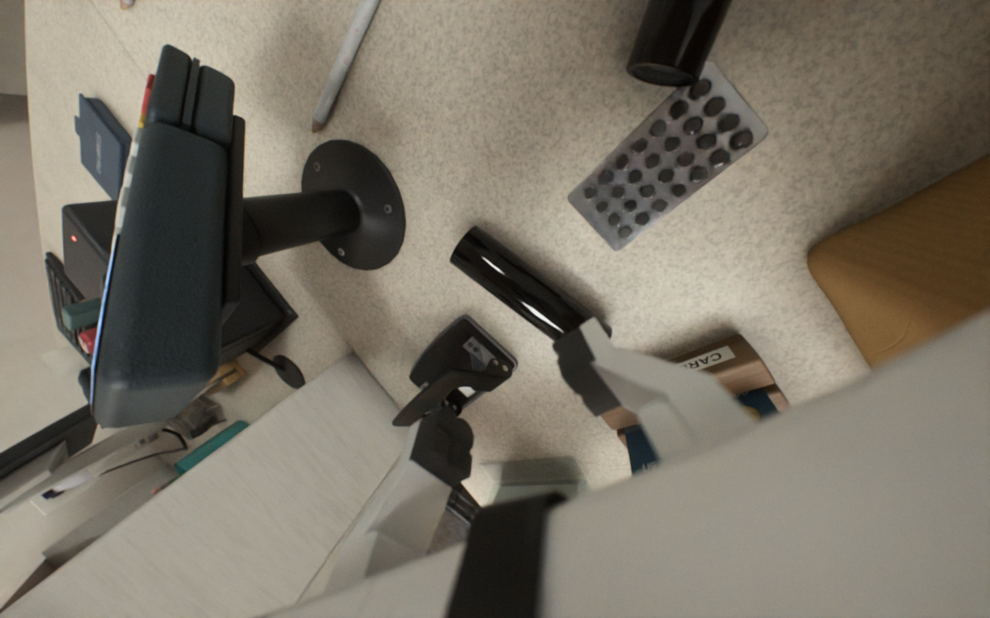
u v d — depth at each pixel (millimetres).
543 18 138
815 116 120
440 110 172
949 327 78
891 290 95
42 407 788
